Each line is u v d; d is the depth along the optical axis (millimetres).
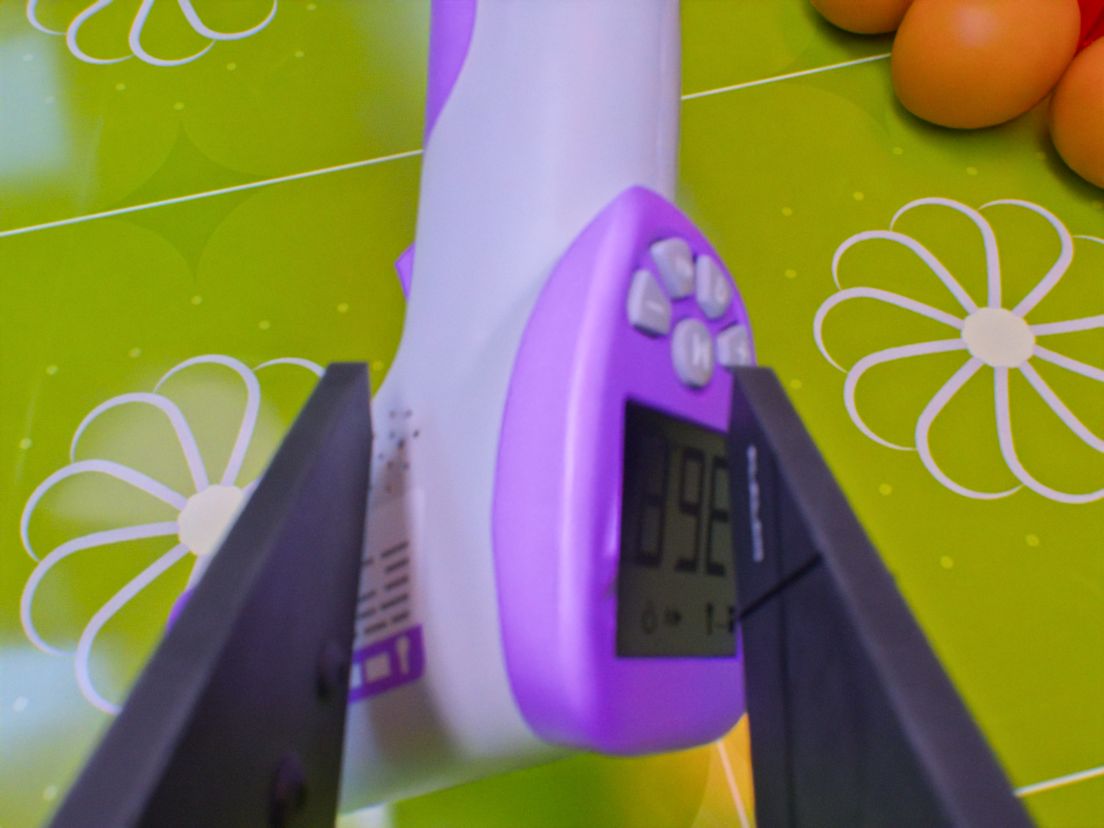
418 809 219
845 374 268
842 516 78
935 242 288
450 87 130
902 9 299
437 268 124
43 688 233
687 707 106
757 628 95
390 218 297
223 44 333
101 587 244
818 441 258
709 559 114
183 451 262
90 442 264
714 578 115
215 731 60
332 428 92
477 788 220
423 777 113
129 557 248
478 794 220
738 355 122
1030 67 269
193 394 270
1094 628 234
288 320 280
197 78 326
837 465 255
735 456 107
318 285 286
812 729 75
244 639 66
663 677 103
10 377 274
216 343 277
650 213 113
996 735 223
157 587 244
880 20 304
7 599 244
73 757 226
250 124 316
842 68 321
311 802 85
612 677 95
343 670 91
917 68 280
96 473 259
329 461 90
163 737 54
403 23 336
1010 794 51
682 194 299
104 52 333
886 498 250
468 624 100
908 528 247
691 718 106
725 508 119
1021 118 309
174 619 64
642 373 105
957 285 280
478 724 102
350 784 118
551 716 95
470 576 101
